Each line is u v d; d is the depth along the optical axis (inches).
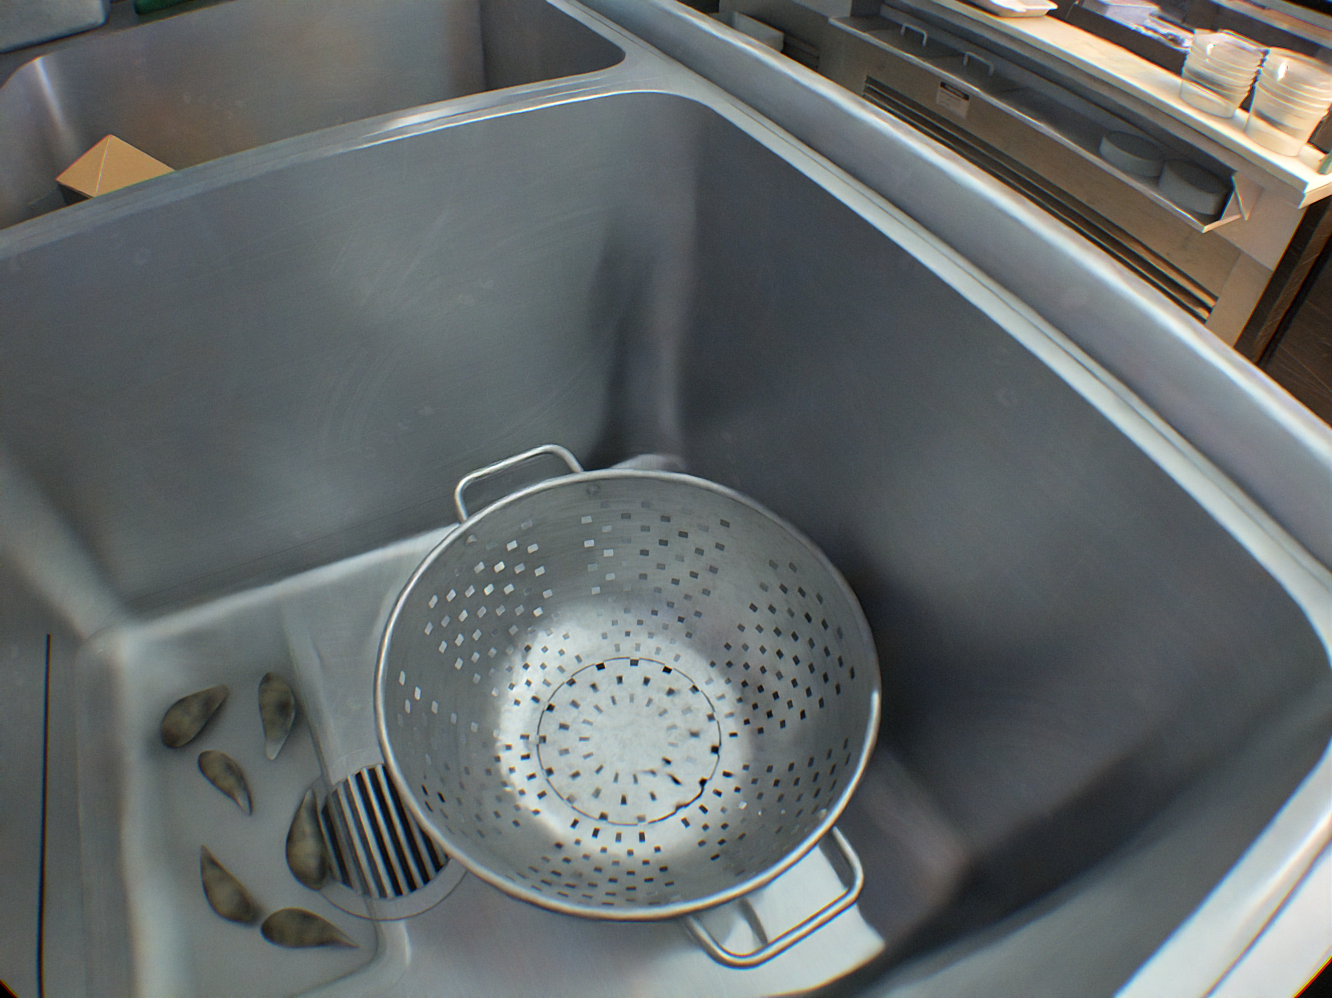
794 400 15.96
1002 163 60.55
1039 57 46.52
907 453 12.92
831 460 15.31
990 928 10.50
